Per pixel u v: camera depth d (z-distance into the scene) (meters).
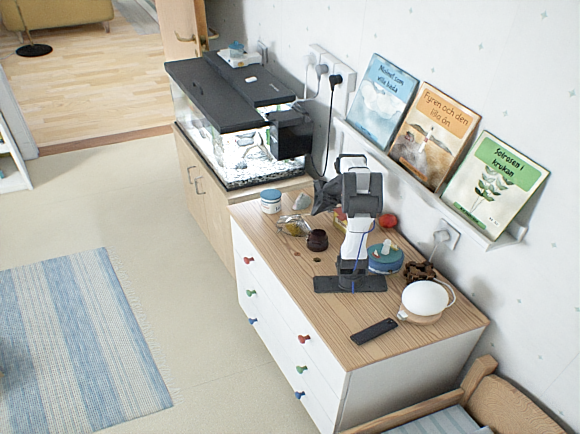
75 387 2.216
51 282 2.648
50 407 2.147
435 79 1.456
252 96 2.041
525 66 1.182
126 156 3.480
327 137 2.143
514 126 1.272
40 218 3.011
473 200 1.406
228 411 2.151
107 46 4.752
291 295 1.670
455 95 1.410
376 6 1.565
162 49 4.722
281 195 1.920
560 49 1.091
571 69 1.086
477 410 1.791
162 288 2.635
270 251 1.812
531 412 1.534
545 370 1.494
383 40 1.594
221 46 2.835
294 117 1.927
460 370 1.858
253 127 1.974
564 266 1.294
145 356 2.334
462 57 1.338
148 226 2.975
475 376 1.698
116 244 2.863
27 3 4.495
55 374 2.260
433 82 1.467
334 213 1.874
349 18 1.707
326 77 1.903
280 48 2.223
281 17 2.115
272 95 2.050
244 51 2.344
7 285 2.629
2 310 2.512
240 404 2.175
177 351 2.361
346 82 1.797
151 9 5.427
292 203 2.006
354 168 1.503
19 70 4.375
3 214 3.031
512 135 1.287
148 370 2.282
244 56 2.226
